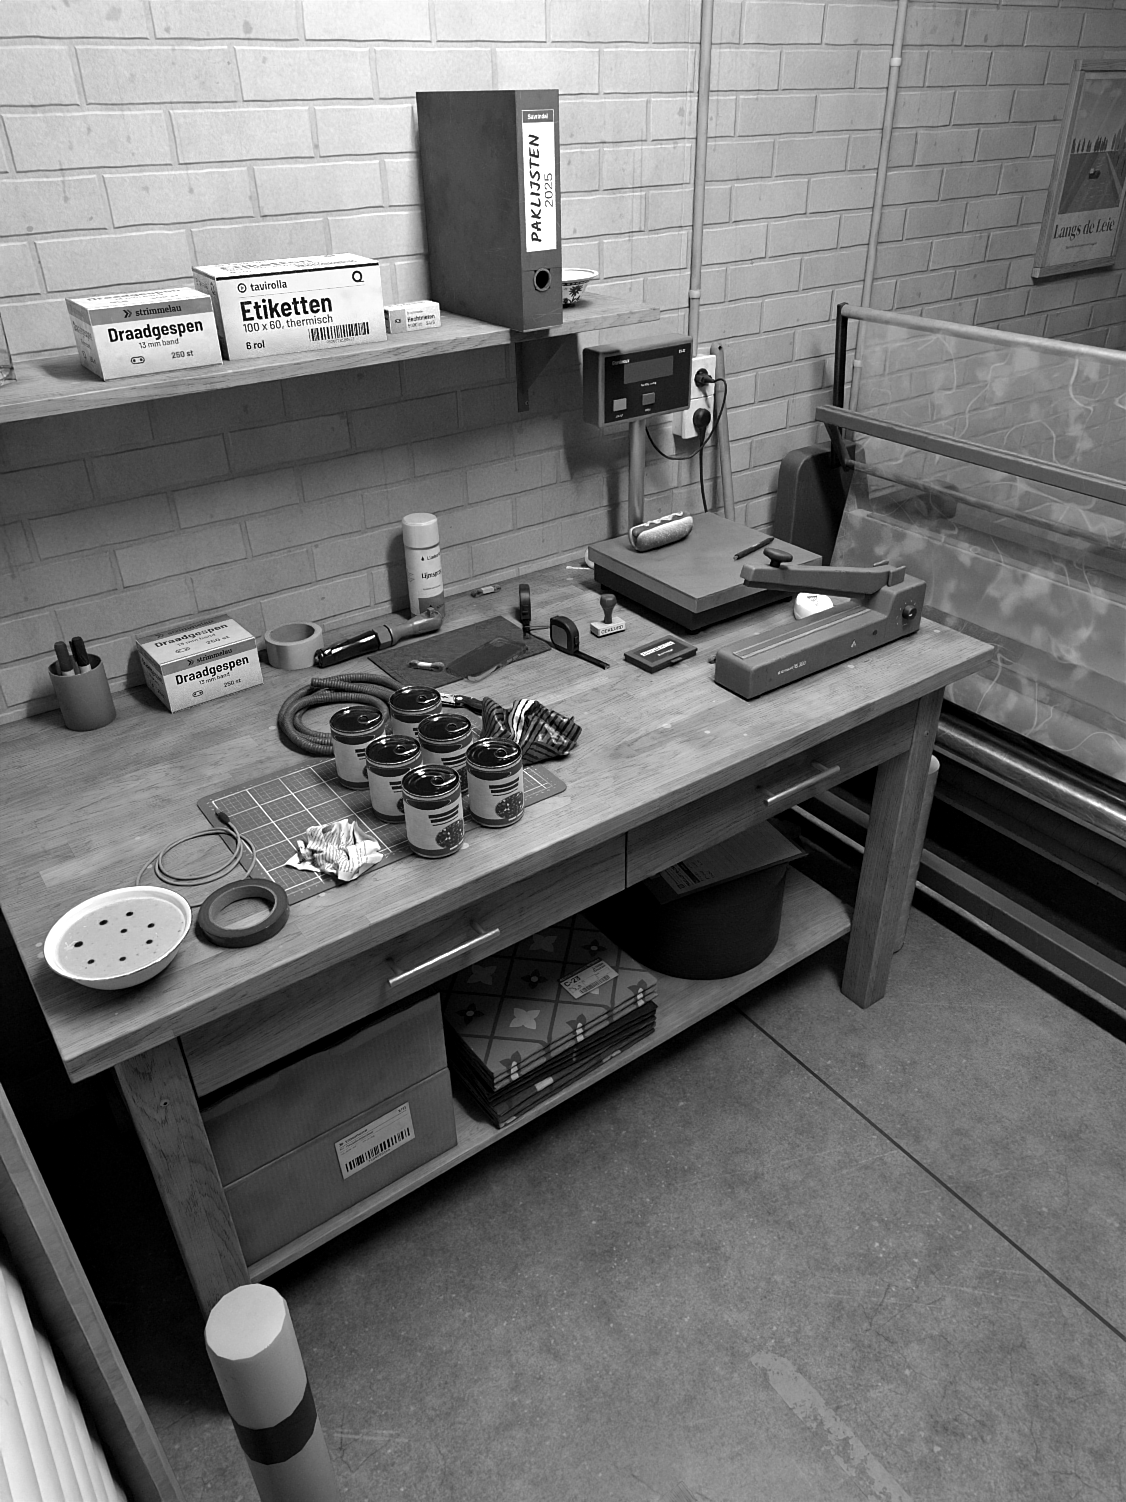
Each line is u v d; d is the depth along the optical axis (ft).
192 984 3.948
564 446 7.000
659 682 5.897
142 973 3.800
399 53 5.366
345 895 4.373
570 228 6.347
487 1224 6.270
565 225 6.320
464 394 6.403
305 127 5.255
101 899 4.106
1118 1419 5.303
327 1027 4.564
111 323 4.486
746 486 8.168
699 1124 6.851
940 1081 7.115
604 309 5.881
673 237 6.805
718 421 7.173
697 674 5.970
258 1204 5.206
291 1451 3.998
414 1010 5.266
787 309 7.642
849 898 8.730
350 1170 5.501
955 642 6.261
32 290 4.871
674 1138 6.762
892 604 6.079
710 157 6.713
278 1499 4.144
